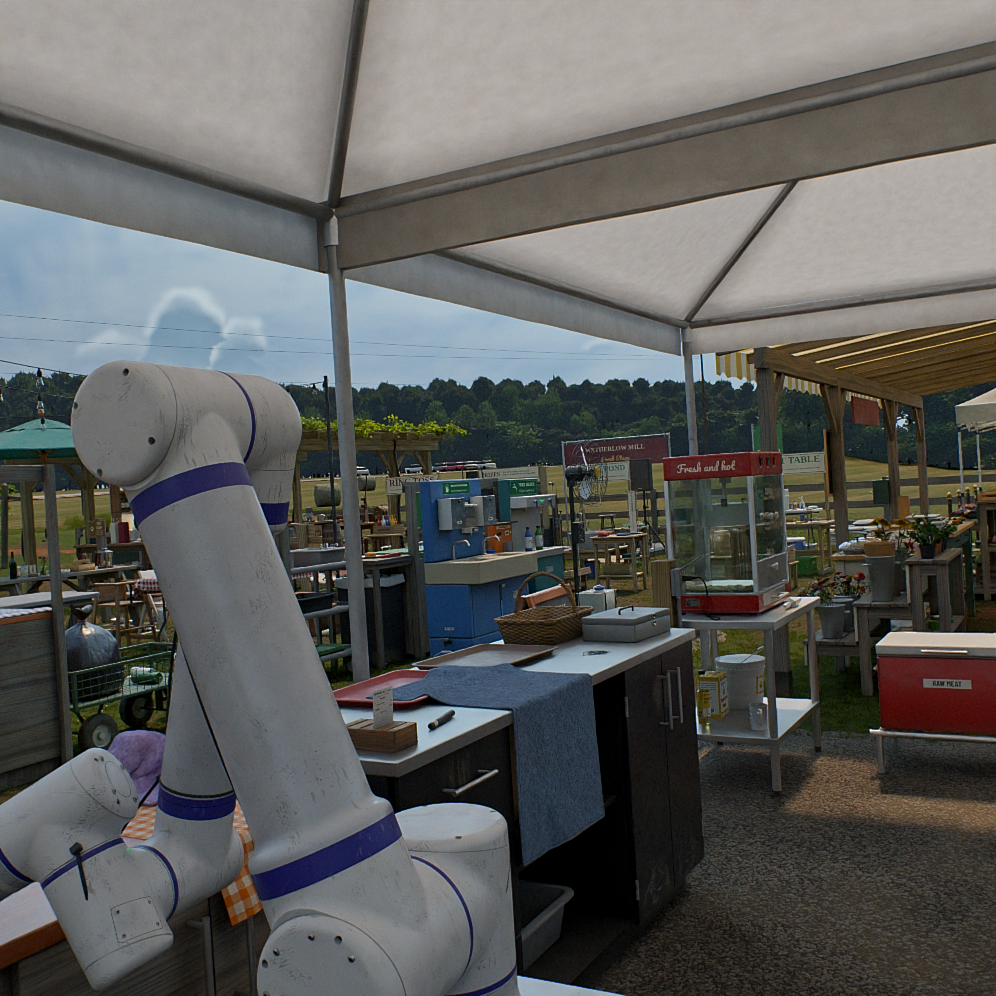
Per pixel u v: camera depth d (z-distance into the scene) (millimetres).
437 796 2212
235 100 2448
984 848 3830
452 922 1094
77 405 1122
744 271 5234
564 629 3501
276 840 1040
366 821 1049
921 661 4745
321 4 2304
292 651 1085
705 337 5694
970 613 9490
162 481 1091
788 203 4741
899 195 4518
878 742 4841
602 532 13449
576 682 2791
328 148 2814
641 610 3606
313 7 2298
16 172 2202
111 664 6175
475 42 2373
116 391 1090
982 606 10099
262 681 1060
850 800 4474
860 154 2298
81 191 2344
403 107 2618
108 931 1174
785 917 3344
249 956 1699
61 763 5810
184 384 1116
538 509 9618
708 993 2884
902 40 2186
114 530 17042
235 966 1724
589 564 15745
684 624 4732
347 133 2725
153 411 1071
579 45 2315
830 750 5283
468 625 7956
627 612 3575
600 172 2602
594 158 2609
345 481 3024
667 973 3015
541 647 3318
